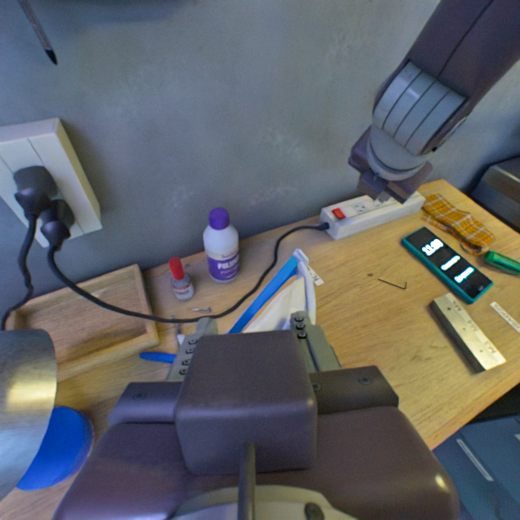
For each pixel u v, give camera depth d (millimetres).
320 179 467
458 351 362
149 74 247
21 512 248
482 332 363
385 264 461
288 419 55
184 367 122
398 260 468
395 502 52
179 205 383
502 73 161
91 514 53
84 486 58
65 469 245
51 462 249
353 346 369
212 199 401
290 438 56
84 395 316
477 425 660
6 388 179
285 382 61
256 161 385
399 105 197
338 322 392
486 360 337
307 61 303
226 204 420
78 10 196
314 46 292
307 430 56
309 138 392
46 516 246
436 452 837
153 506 54
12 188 226
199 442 56
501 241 508
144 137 292
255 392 59
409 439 64
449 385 332
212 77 275
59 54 208
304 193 476
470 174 704
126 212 352
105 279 397
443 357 356
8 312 339
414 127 198
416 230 501
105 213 338
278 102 329
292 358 70
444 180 662
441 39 158
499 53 149
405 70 188
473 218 524
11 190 227
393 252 479
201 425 55
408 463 58
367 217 483
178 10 220
